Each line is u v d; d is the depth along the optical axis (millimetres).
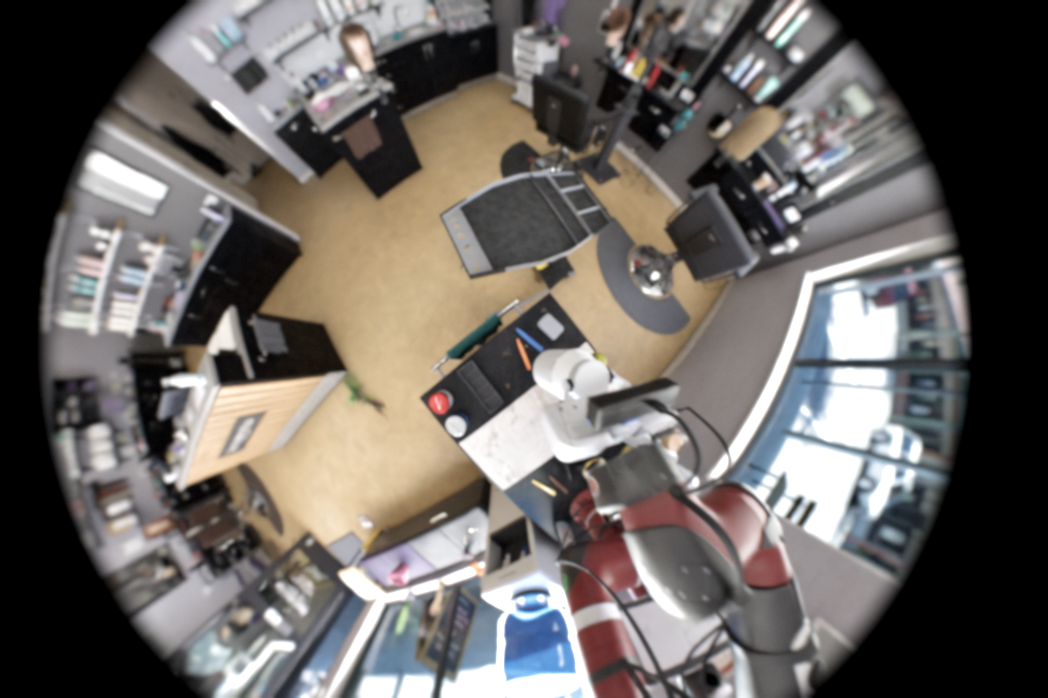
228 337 633
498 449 632
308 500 1404
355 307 1524
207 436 499
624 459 170
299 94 750
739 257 608
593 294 1527
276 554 1305
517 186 822
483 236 805
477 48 1199
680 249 967
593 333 1509
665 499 124
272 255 1254
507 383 646
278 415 1026
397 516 1413
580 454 209
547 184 824
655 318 1505
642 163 1544
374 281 1536
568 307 1520
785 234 684
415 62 1051
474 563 961
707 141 873
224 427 595
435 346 1504
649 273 1496
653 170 1509
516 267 782
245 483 1389
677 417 148
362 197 1595
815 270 574
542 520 615
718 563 67
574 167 1577
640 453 166
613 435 213
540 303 661
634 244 1547
